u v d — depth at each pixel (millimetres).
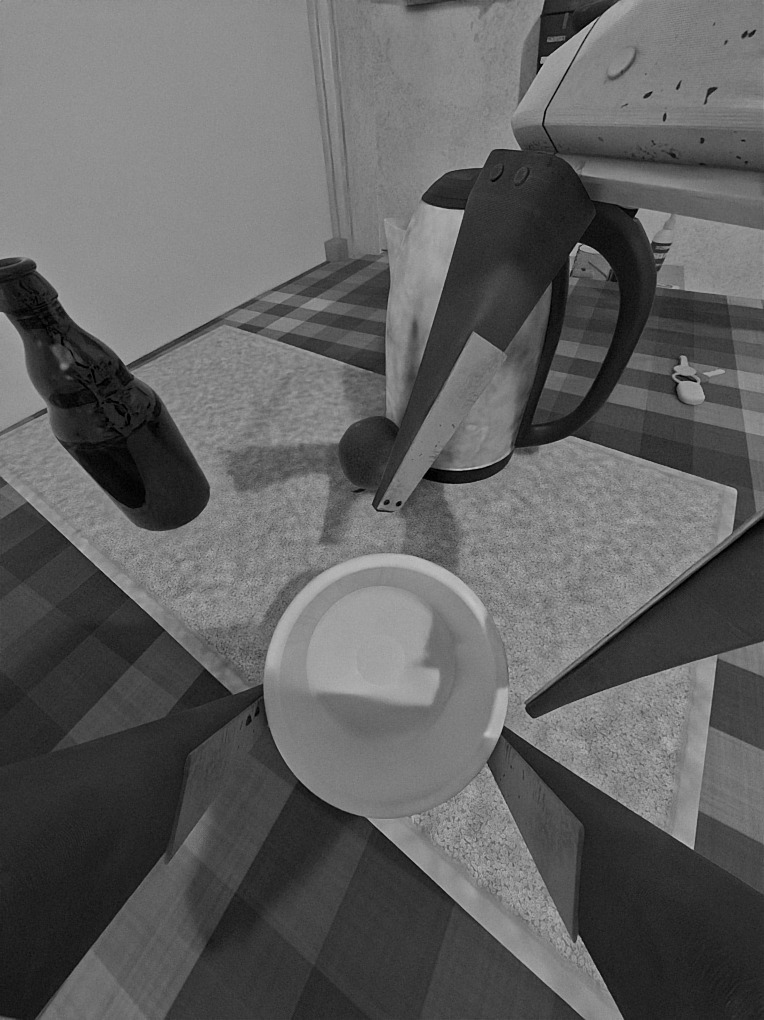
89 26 385
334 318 610
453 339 122
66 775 64
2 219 379
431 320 241
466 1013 148
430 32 874
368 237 1192
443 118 969
